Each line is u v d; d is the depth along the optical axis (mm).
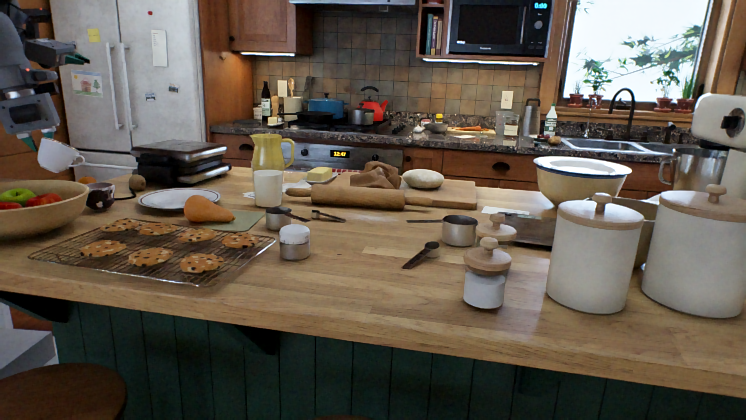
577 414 1089
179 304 804
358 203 1331
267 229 1138
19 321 2415
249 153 2998
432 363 1127
